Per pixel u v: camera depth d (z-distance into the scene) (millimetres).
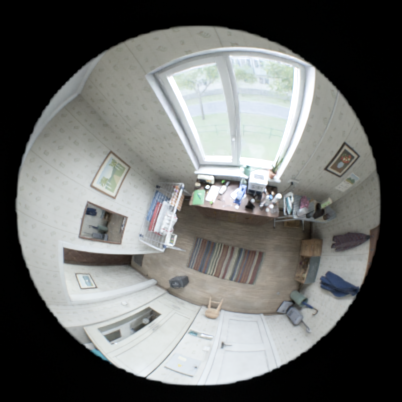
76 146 394
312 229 1277
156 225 1405
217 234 2000
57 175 278
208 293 1592
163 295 1576
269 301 1129
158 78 316
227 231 1963
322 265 659
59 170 288
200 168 1394
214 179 1454
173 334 589
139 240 1498
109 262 1648
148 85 321
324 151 341
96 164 701
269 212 1076
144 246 1612
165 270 2009
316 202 847
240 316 1096
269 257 1524
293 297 852
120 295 942
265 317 894
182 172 1521
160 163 1389
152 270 2086
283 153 757
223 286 1579
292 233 1503
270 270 1417
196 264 1888
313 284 648
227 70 225
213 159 1252
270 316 875
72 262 723
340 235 432
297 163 665
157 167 1513
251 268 1559
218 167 1315
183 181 1807
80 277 648
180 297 1681
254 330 620
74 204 523
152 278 2007
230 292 1488
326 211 730
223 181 1320
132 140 948
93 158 642
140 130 796
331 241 635
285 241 1511
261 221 1427
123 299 927
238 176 1204
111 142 785
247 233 1831
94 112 382
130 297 1072
